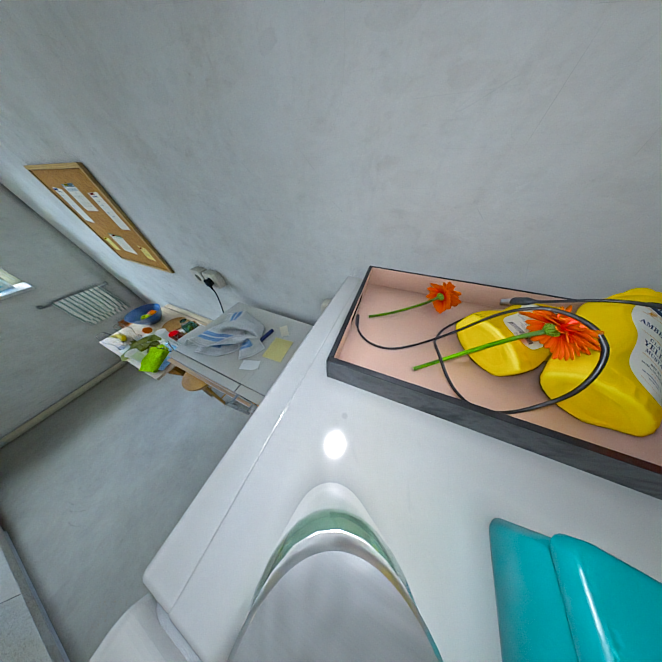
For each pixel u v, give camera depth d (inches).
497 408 7.15
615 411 5.50
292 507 5.33
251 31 9.11
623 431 5.79
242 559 4.62
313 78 9.44
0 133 25.60
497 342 7.05
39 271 48.83
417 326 10.84
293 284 23.49
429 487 5.63
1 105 21.08
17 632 27.56
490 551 4.66
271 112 11.23
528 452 6.27
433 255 13.58
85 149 20.76
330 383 8.39
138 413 58.81
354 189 12.52
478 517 5.13
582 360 5.75
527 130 7.92
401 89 8.53
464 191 10.26
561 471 5.87
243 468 6.04
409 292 13.75
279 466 6.07
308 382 8.44
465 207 10.76
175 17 9.84
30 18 12.85
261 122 11.84
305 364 9.20
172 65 11.51
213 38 9.85
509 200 9.77
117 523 40.46
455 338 10.07
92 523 40.47
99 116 16.64
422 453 6.30
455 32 6.98
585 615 2.76
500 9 6.33
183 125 14.08
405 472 5.91
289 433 6.83
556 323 5.61
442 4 6.68
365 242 15.09
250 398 18.48
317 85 9.57
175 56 11.10
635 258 9.37
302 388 8.21
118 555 37.06
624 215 8.50
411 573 4.43
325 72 9.12
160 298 58.23
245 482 5.77
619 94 6.54
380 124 9.68
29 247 46.38
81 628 31.09
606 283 10.58
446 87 7.98
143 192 22.21
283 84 10.07
